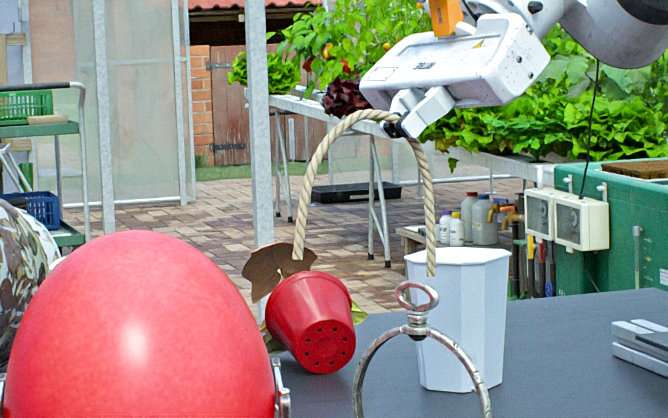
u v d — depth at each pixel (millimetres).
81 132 8478
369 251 8836
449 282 1903
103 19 8050
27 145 10969
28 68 10951
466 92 1524
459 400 1890
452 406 1864
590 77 7067
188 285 1322
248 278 2153
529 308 2401
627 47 1594
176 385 1278
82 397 1276
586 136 6371
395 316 2379
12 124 8823
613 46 1601
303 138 13793
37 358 1308
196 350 1294
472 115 6738
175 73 11212
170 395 1275
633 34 1570
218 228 10212
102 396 1271
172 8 11160
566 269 6032
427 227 1564
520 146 6416
